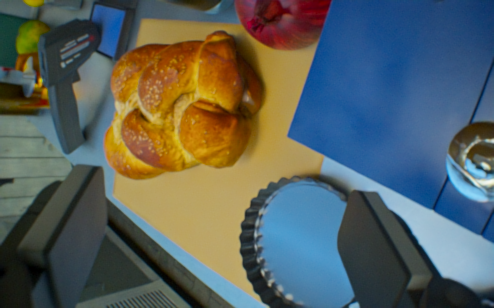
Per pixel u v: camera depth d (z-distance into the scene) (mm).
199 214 375
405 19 160
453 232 223
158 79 305
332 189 272
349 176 272
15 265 55
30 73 575
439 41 150
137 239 1992
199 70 294
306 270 293
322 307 283
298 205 298
